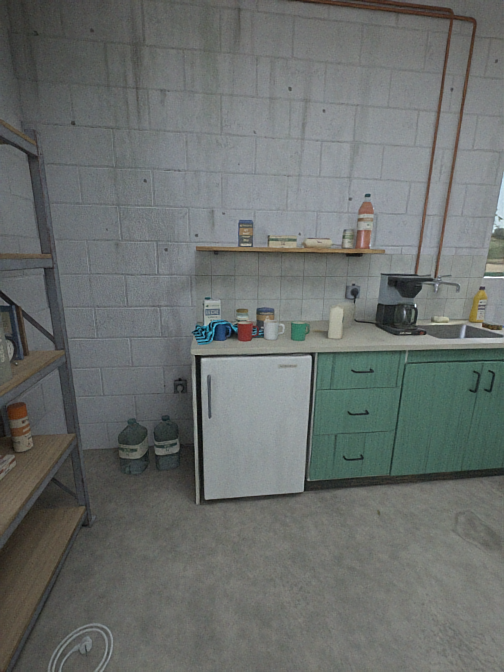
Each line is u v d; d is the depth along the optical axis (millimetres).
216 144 1810
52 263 1250
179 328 2045
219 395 1532
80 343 1990
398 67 1829
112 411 2127
